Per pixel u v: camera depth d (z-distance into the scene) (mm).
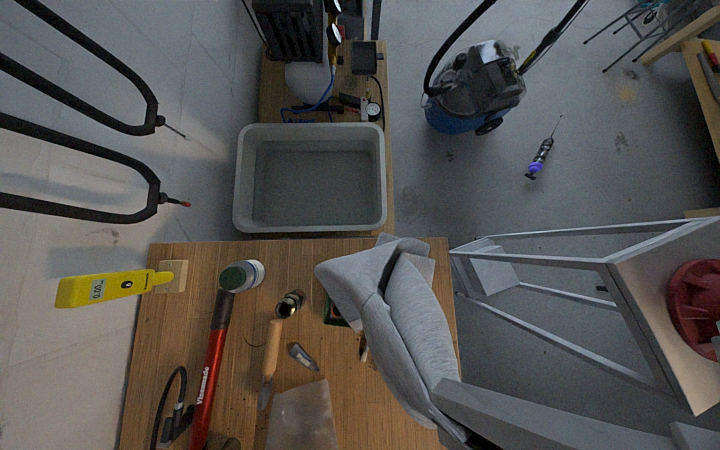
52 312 253
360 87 766
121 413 325
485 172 1305
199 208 483
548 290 853
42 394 242
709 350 342
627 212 1267
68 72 269
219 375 321
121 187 327
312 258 350
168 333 331
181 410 284
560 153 1327
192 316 335
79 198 279
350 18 943
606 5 1518
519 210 1266
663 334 359
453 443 88
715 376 348
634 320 382
